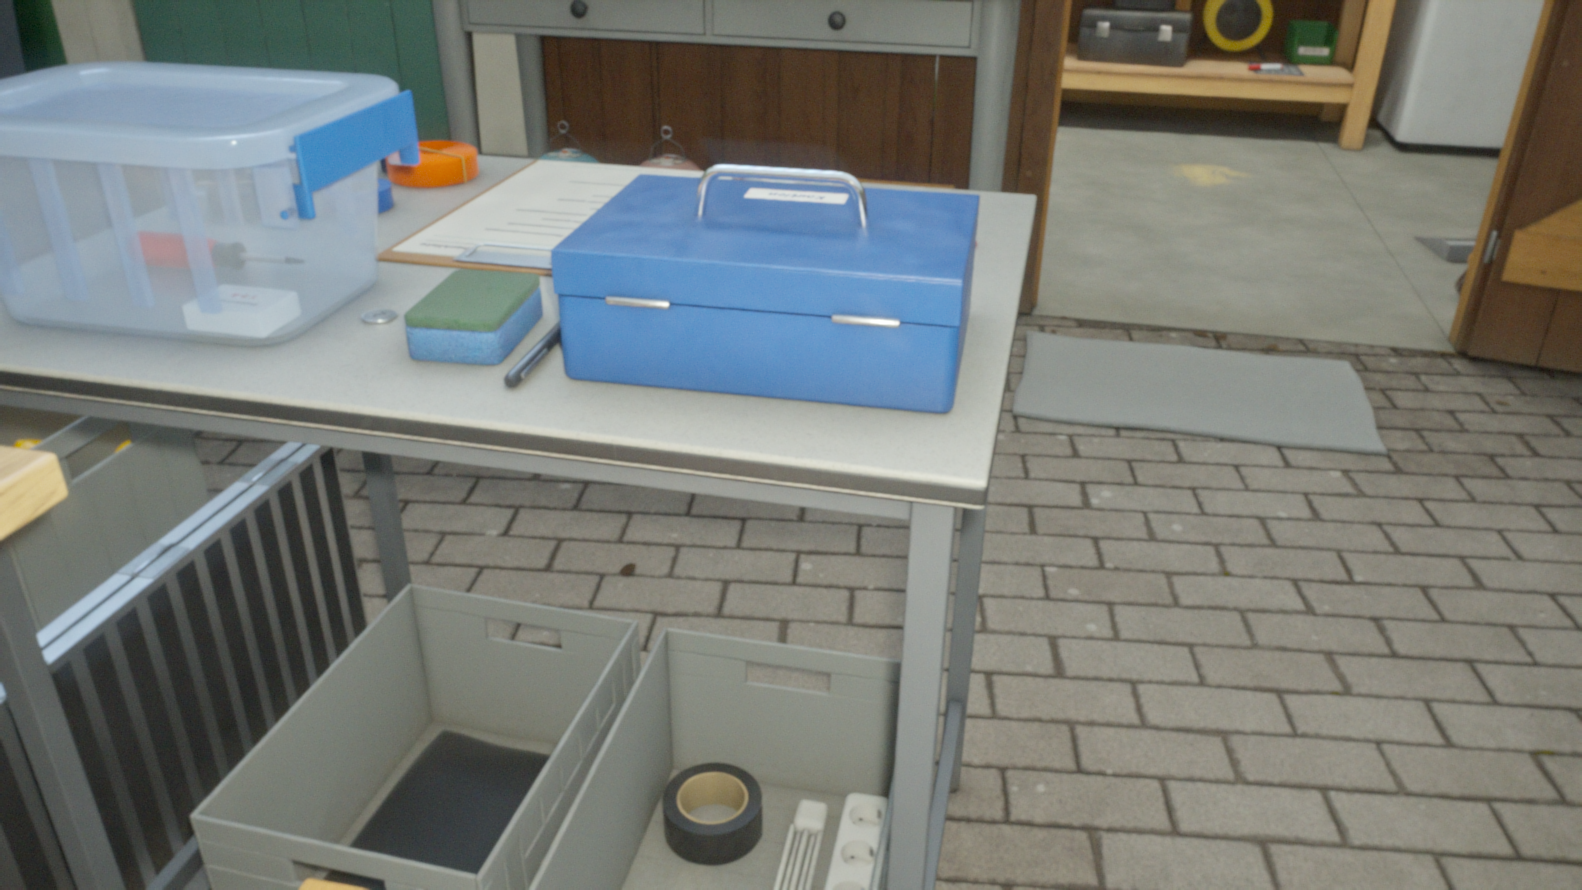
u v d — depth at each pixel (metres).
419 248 0.983
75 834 1.027
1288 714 1.606
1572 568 1.924
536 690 1.494
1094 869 1.363
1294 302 2.966
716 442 0.693
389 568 1.509
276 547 1.440
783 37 2.299
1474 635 1.763
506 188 1.143
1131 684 1.660
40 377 0.776
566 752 1.232
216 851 1.141
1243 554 1.952
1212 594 1.850
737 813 1.361
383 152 0.826
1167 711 1.606
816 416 0.724
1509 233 2.516
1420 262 3.246
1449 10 4.079
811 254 0.721
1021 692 1.638
